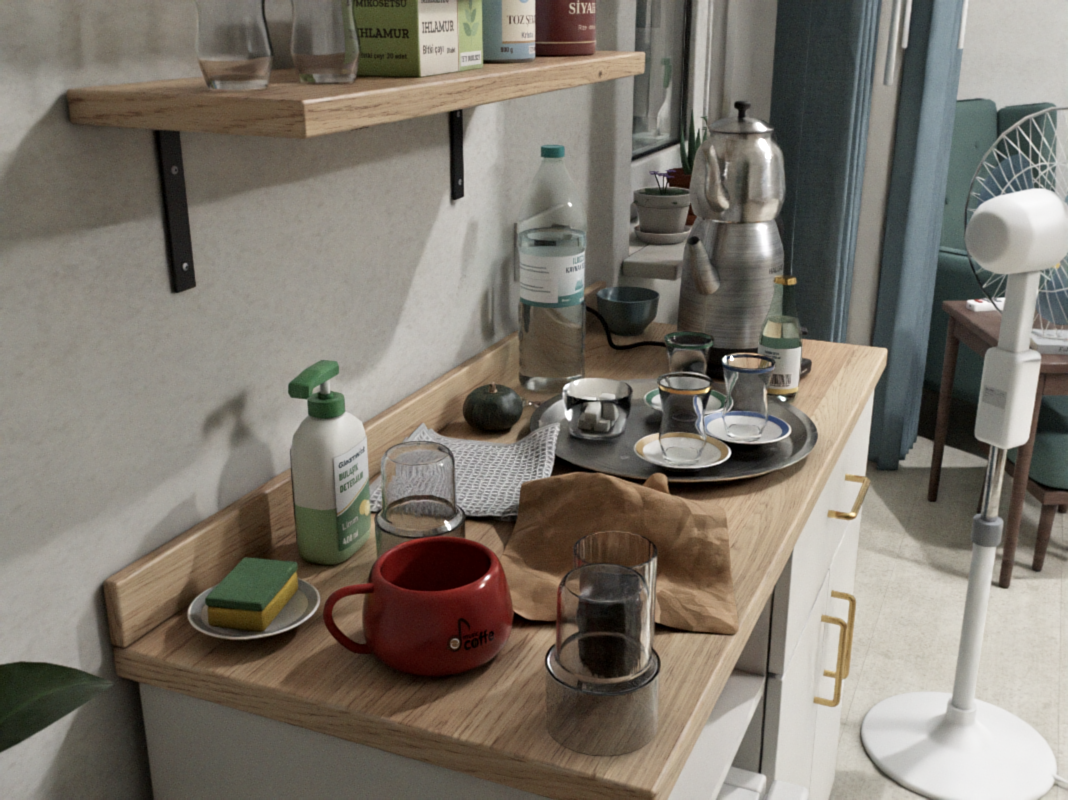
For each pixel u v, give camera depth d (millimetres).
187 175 963
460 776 859
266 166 1058
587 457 1331
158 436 974
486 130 1458
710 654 940
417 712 864
